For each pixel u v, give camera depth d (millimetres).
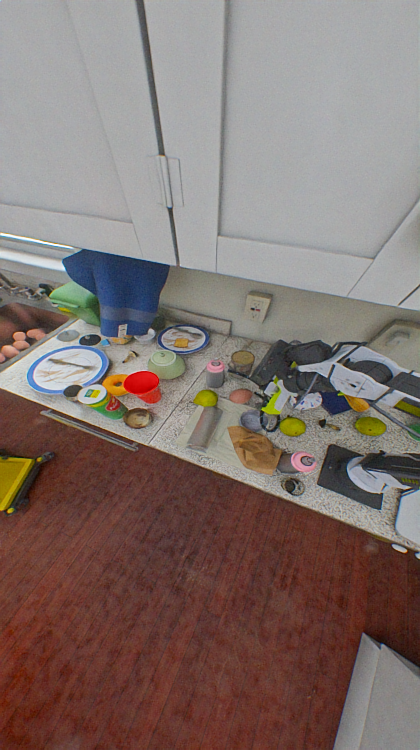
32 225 385
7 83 228
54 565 1103
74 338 893
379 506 521
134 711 842
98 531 1189
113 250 370
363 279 268
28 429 1550
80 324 955
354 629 972
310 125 181
